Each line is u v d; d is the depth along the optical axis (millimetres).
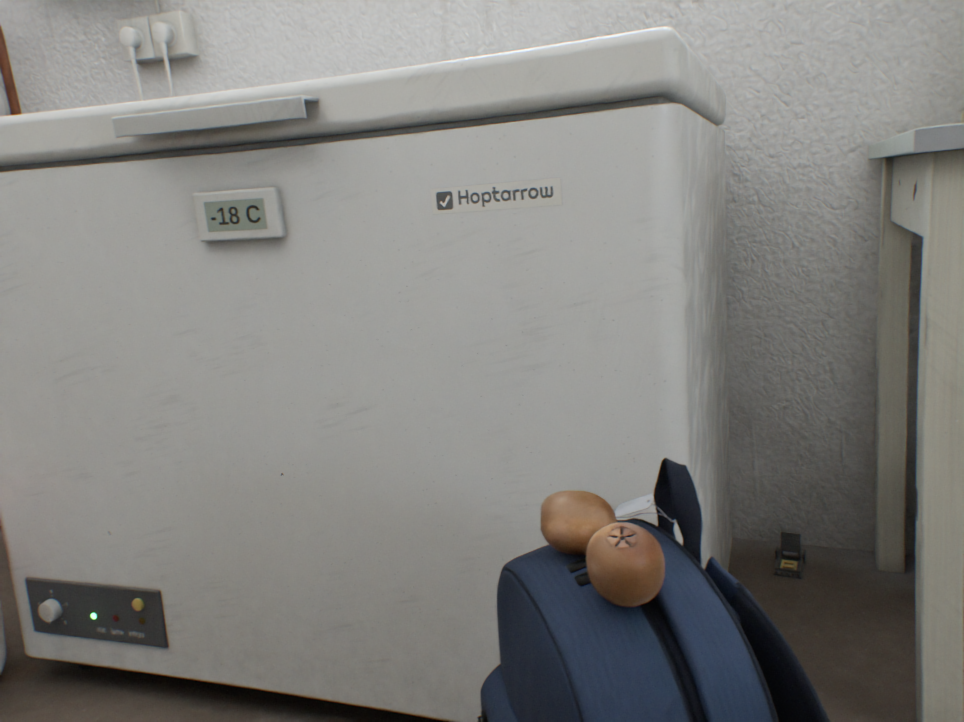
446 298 891
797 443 1487
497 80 813
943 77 1290
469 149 843
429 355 915
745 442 1521
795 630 1247
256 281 977
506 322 871
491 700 710
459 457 930
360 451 978
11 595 1597
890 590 1348
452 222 868
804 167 1383
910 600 1316
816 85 1351
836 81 1340
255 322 991
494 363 887
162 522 1119
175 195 990
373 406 957
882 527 1394
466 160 847
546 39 1489
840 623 1260
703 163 988
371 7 1597
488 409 903
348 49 1633
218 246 985
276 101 870
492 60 812
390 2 1581
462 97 830
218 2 1715
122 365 1082
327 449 995
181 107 954
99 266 1057
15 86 1899
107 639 1200
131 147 995
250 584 1087
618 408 847
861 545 1489
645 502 655
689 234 858
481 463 921
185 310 1025
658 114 771
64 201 1053
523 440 895
